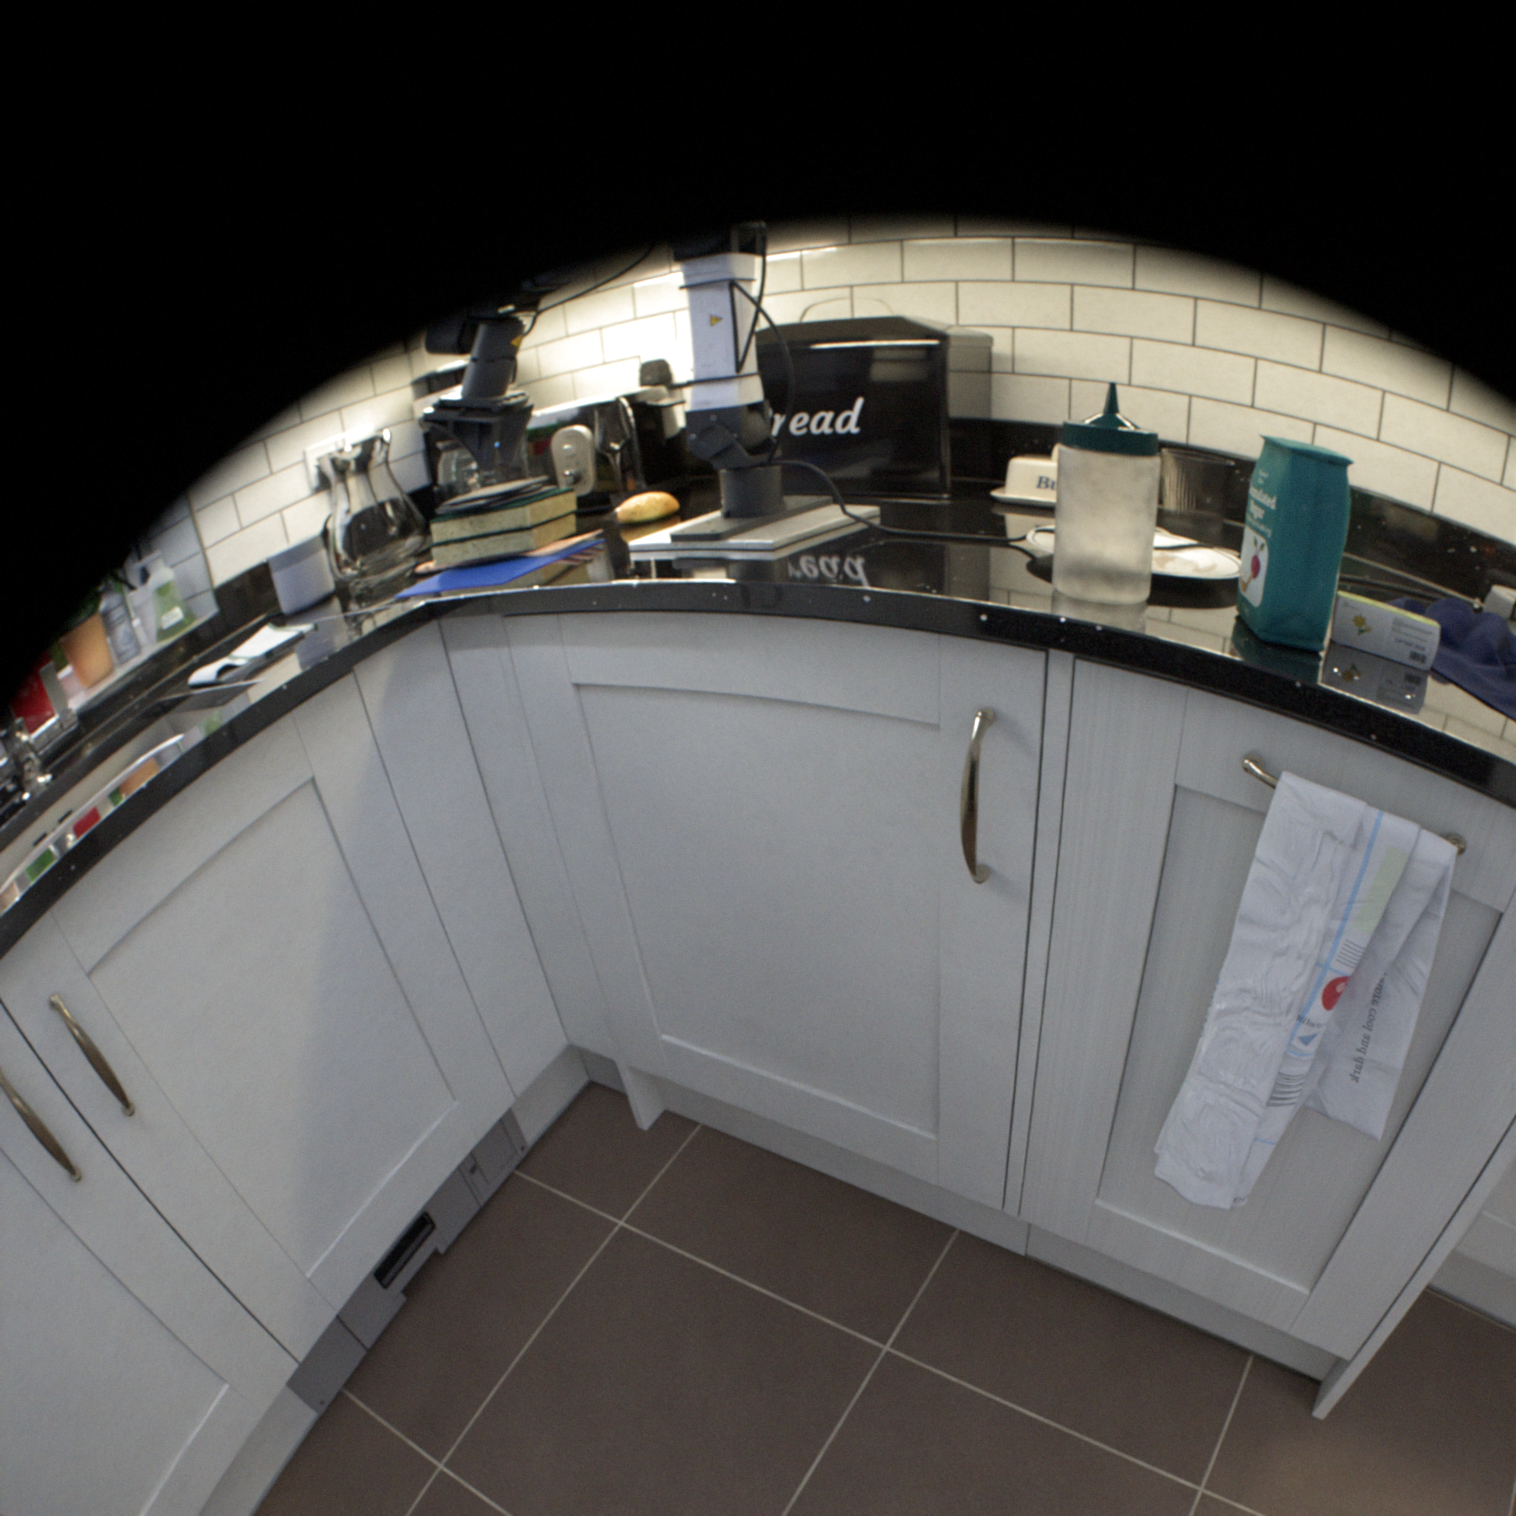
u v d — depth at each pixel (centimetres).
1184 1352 126.4
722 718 79.4
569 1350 128.5
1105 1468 117.9
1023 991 91.0
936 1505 116.0
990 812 75.1
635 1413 123.3
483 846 105.3
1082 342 69.5
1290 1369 123.8
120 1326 80.3
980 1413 122.5
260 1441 112.2
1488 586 72.2
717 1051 124.3
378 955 98.8
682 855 97.4
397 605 75.6
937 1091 109.6
